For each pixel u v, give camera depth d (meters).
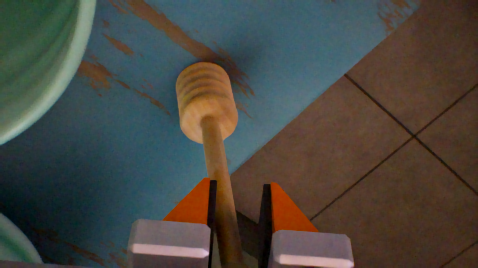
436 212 1.336
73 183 0.301
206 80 0.262
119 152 0.294
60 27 0.207
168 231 0.176
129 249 0.172
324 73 0.281
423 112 1.189
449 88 1.164
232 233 0.210
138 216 0.317
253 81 0.280
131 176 0.302
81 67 0.268
